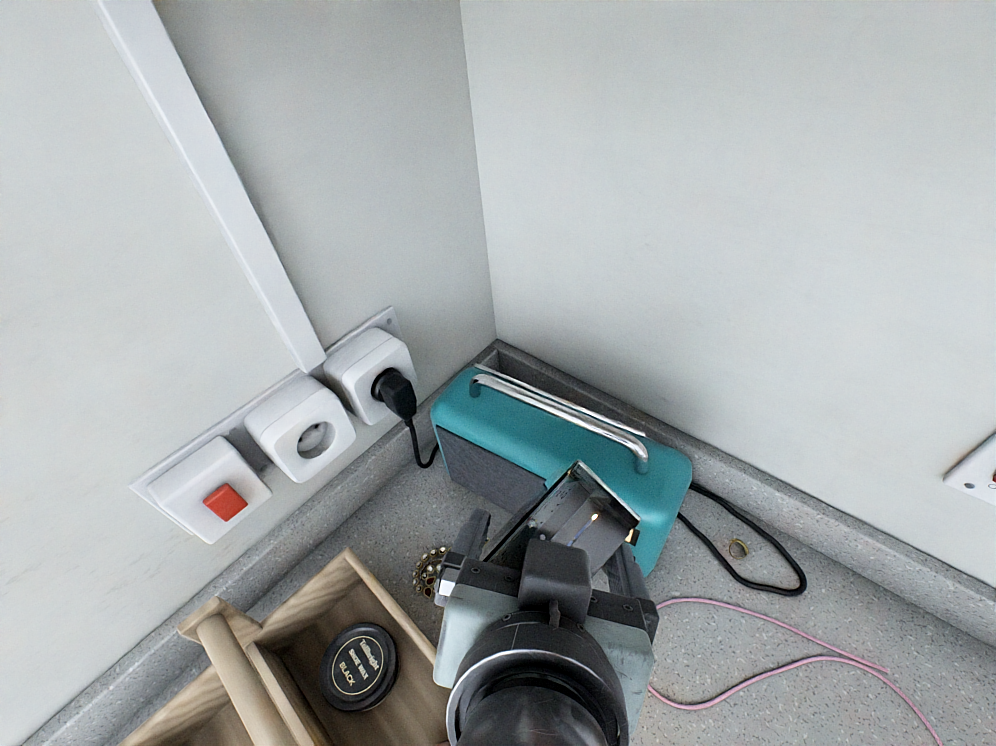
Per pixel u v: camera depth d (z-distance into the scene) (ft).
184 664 1.521
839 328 1.193
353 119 1.231
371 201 1.383
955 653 1.409
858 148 0.951
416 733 1.352
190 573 1.463
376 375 1.485
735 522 1.738
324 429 1.480
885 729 1.300
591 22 1.132
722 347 1.458
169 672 1.486
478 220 1.790
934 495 1.302
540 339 2.048
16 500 1.016
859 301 1.124
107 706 1.358
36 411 0.975
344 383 1.438
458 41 1.375
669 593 1.586
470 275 1.899
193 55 0.921
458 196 1.652
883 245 1.024
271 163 1.120
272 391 1.381
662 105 1.142
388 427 1.916
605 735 0.476
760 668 1.420
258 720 1.035
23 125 0.788
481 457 1.541
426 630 1.564
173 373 1.157
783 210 1.110
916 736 1.285
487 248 1.904
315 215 1.265
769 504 1.654
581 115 1.293
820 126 0.969
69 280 0.924
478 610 0.556
